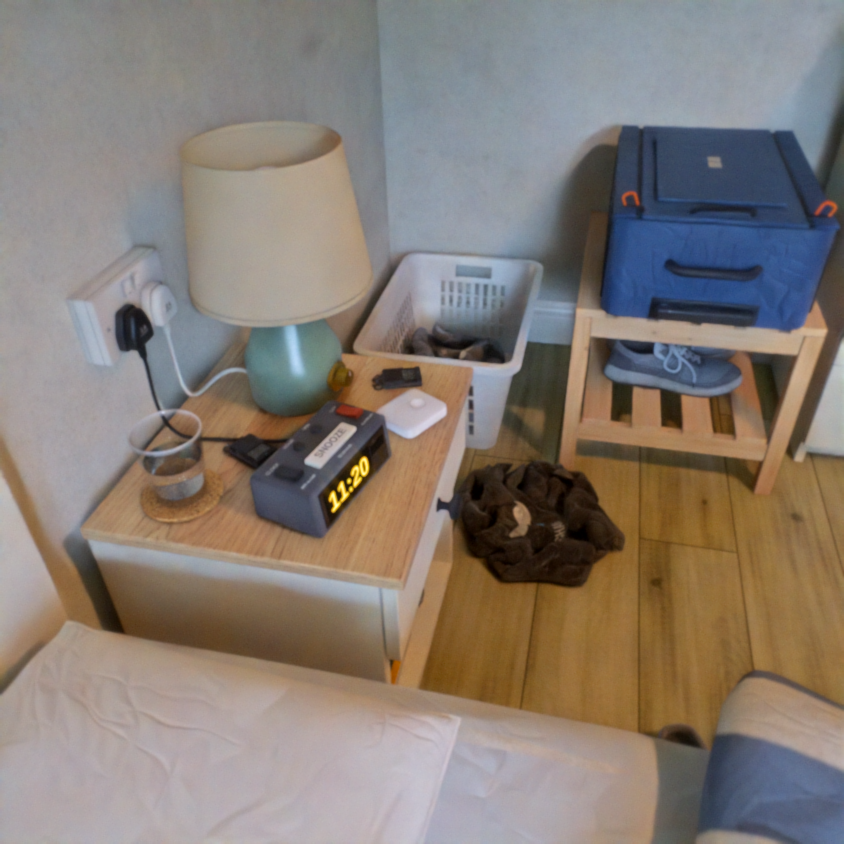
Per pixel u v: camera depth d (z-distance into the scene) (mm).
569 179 1943
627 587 1482
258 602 882
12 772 573
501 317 2204
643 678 1321
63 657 683
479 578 1508
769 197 1363
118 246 941
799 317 1384
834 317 1616
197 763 578
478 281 2092
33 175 790
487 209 2039
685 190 1402
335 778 574
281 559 820
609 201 1953
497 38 1790
